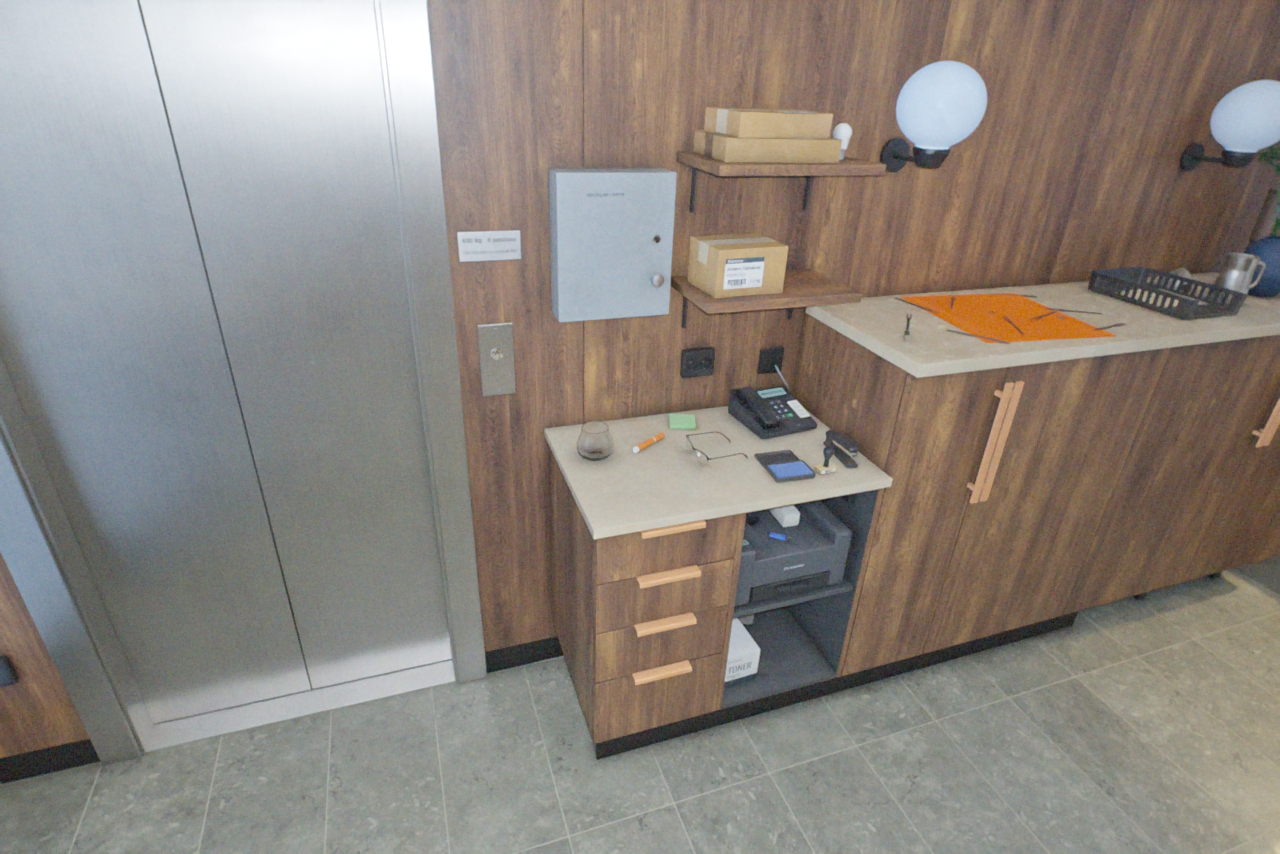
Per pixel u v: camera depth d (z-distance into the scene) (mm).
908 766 2095
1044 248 2336
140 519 1823
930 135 1764
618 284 1787
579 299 1769
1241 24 2196
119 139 1459
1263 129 2115
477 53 1525
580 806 1939
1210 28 2162
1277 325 2098
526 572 2207
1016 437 1950
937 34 1867
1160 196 2410
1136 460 2199
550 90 1608
